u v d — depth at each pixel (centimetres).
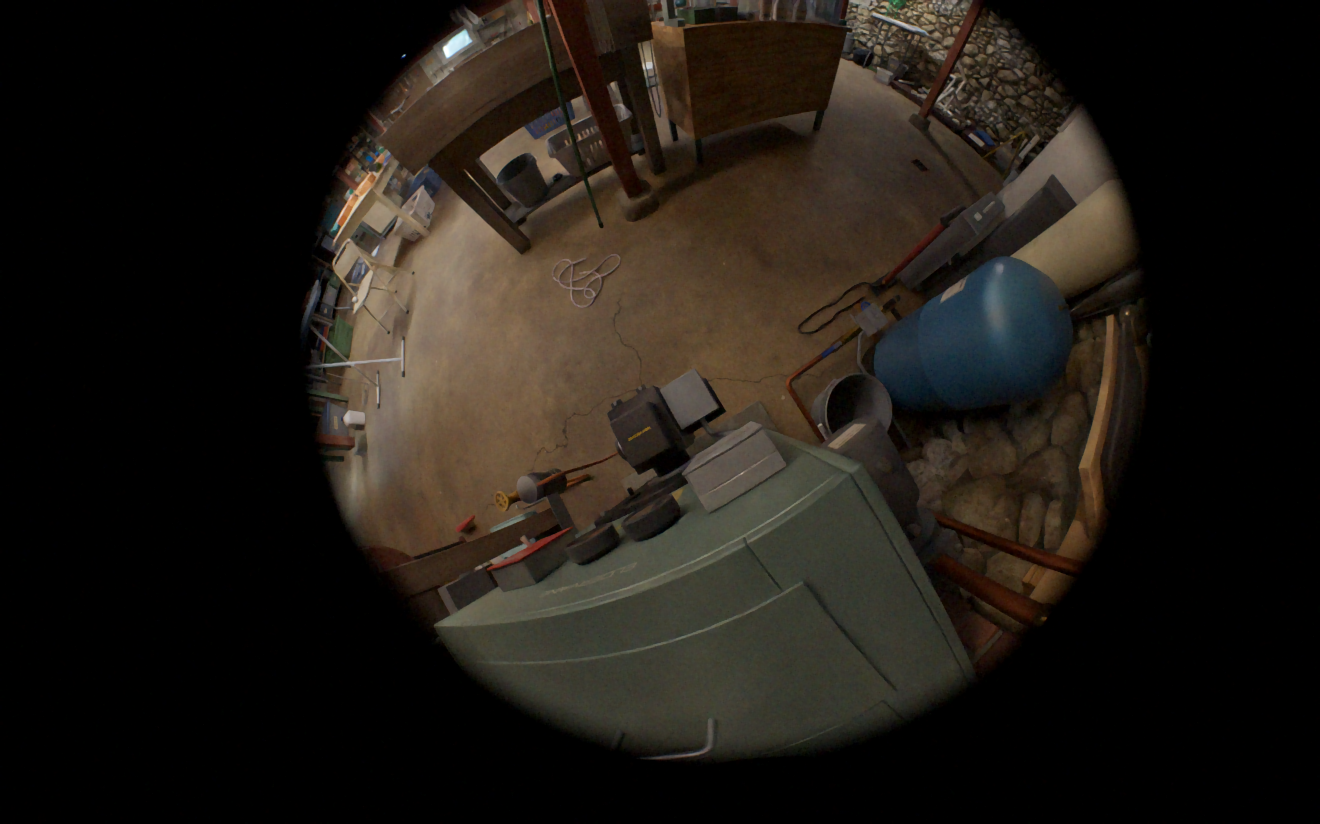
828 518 12.8
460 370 106.2
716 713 7.1
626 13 49.2
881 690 6.8
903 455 88.2
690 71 84.9
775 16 69.6
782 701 7.5
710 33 69.6
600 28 44.5
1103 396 13.1
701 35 69.2
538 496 44.6
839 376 104.6
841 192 137.4
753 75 99.3
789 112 133.5
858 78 214.6
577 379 105.3
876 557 11.7
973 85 153.1
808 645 9.5
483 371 106.2
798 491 15.7
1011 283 34.5
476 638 7.5
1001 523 28.1
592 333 111.7
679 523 22.5
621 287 118.5
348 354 106.7
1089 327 37.7
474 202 82.3
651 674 8.6
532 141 174.6
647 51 255.1
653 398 61.3
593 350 109.3
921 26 146.1
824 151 151.0
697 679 8.6
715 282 118.3
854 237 126.6
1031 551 12.9
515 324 114.0
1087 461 11.0
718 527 16.9
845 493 13.3
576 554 20.0
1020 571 15.9
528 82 54.2
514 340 111.3
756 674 8.7
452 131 48.0
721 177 140.5
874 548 11.9
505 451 94.1
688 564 13.0
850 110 176.9
